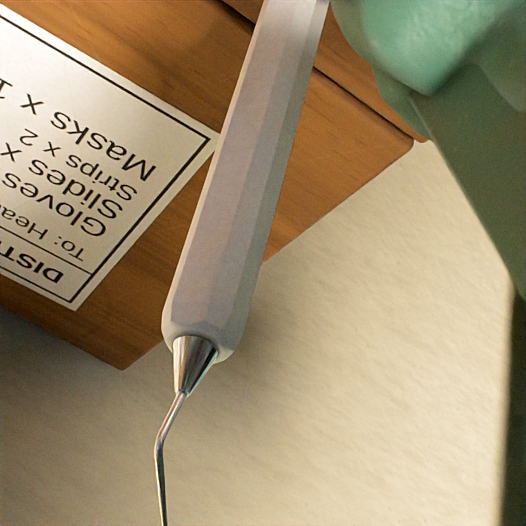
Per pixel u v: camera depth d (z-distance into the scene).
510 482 0.494
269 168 0.153
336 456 0.436
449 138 0.058
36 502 0.349
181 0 0.244
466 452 0.485
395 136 0.264
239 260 0.142
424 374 0.491
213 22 0.247
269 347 0.441
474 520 0.468
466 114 0.057
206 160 0.284
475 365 0.517
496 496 0.484
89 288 0.339
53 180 0.302
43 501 0.350
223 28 0.248
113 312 0.348
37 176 0.302
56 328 0.362
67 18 0.255
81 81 0.270
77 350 0.384
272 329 0.446
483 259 0.560
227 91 0.263
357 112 0.260
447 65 0.062
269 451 0.416
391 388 0.474
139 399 0.391
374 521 0.433
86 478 0.363
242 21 0.247
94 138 0.285
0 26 0.261
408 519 0.445
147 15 0.249
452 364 0.507
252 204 0.148
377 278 0.501
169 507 0.378
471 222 0.568
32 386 0.367
